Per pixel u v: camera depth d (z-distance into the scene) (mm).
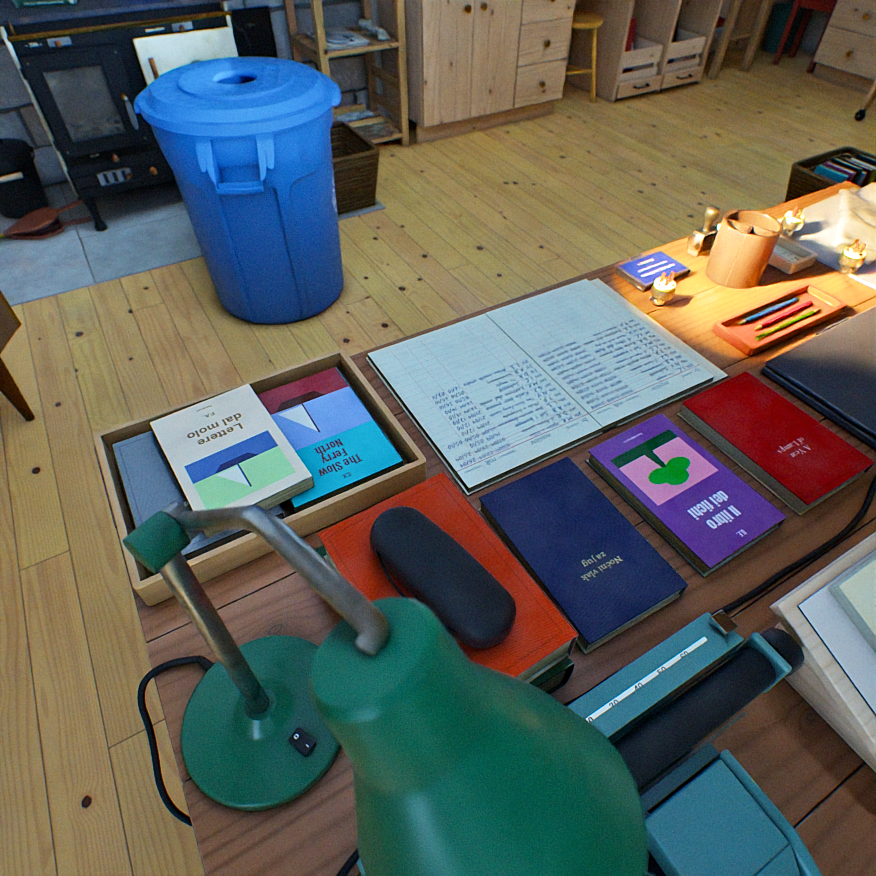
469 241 2614
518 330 933
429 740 206
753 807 427
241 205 1827
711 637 496
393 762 207
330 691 209
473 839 214
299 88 1761
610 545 650
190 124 1631
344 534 575
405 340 934
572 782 237
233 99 1690
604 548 648
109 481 688
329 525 696
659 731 439
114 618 1409
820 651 497
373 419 773
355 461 724
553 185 2998
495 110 3391
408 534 529
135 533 319
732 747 537
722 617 498
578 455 773
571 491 701
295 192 1860
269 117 1669
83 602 1436
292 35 3012
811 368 859
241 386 782
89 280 2373
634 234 2668
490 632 473
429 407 816
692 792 433
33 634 1381
